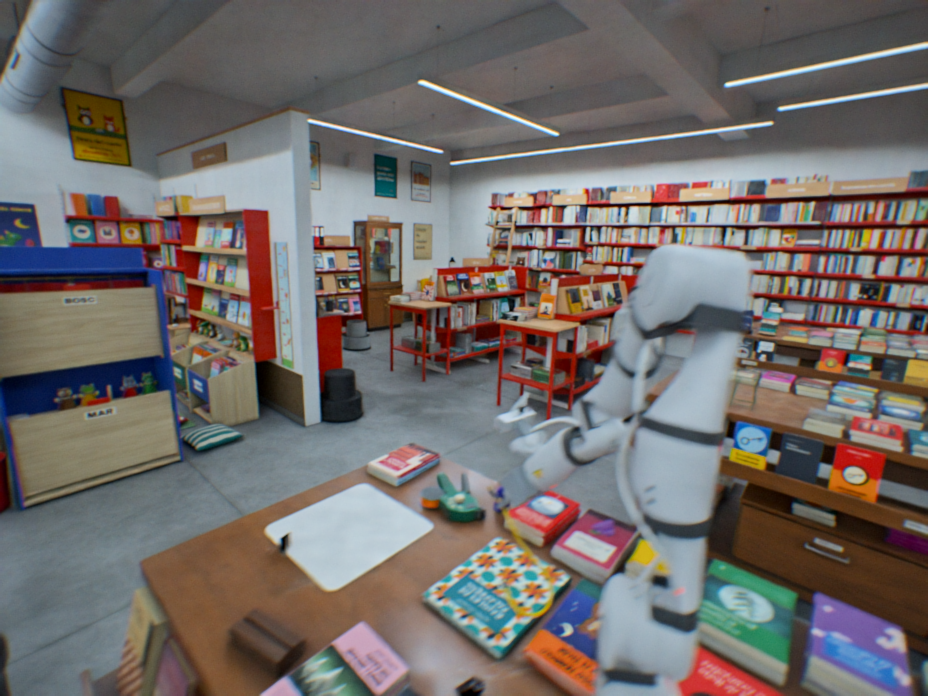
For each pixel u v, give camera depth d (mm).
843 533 1963
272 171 3730
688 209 6556
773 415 2113
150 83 4808
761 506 2154
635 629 520
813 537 2023
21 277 2796
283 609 931
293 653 808
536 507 1251
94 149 5157
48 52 3012
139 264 3232
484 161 8861
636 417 566
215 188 4555
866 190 5094
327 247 7502
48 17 2603
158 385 3409
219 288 4304
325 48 4454
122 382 3274
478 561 1063
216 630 878
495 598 953
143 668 921
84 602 2030
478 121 6413
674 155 6575
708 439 495
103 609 1994
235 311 4448
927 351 3485
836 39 3840
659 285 503
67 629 1894
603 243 7206
